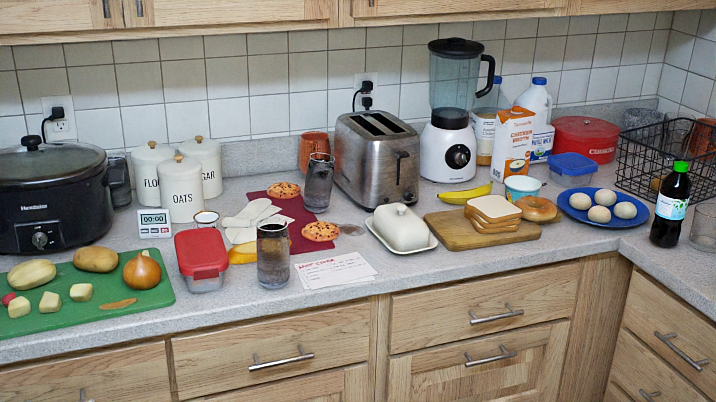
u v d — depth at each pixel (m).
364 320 1.518
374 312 1.545
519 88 2.156
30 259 1.508
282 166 1.962
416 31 1.956
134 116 1.782
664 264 1.557
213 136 1.877
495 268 1.569
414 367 1.630
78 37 1.376
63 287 1.394
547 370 1.800
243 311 1.382
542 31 2.100
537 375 1.806
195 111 1.832
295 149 1.954
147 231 1.592
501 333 1.696
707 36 2.130
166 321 1.330
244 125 1.895
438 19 1.629
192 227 1.657
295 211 1.738
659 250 1.614
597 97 2.277
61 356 1.318
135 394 1.392
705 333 1.474
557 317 1.729
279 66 1.860
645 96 2.346
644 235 1.679
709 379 1.481
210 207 1.755
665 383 1.607
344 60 1.918
